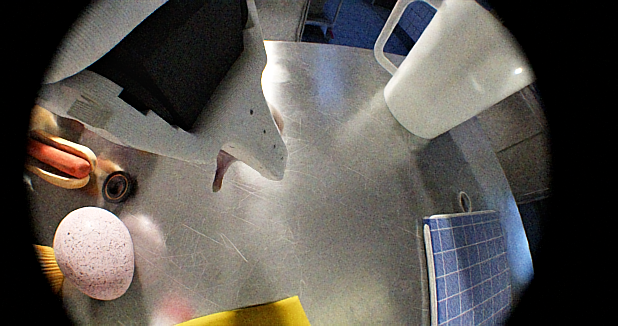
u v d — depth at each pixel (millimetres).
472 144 275
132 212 145
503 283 172
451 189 223
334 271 160
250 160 64
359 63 285
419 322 151
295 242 164
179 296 129
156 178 161
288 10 1063
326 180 192
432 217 191
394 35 2289
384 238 180
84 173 122
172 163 169
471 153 265
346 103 240
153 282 128
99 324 102
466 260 175
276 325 132
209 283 138
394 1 2597
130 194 150
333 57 276
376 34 2152
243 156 61
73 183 117
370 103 250
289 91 229
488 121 1074
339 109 233
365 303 152
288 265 155
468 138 279
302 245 164
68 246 78
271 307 137
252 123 51
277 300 143
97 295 85
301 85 237
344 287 155
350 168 203
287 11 1069
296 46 271
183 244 145
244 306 136
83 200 137
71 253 78
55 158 112
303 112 220
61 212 126
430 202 207
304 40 1738
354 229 178
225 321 127
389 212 192
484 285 167
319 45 283
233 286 141
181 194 160
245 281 144
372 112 243
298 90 232
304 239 166
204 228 154
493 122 1036
